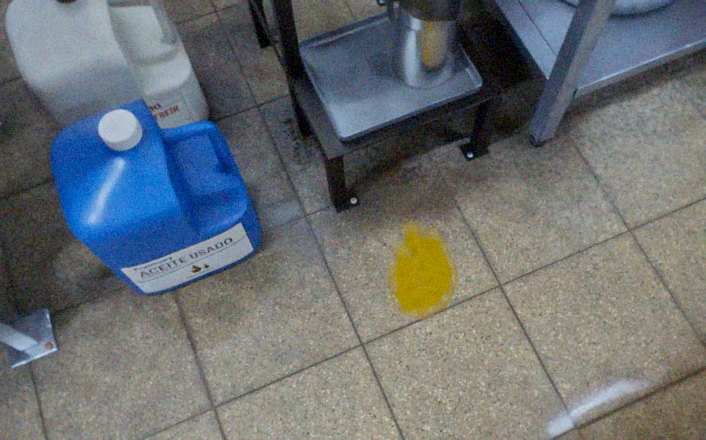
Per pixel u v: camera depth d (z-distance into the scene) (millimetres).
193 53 1507
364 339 1239
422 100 1205
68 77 1130
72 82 1138
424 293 1271
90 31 1122
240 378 1213
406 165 1384
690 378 1201
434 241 1313
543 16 1281
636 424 1171
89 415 1191
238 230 1181
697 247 1302
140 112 1042
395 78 1225
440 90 1213
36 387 1213
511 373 1210
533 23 1276
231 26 1537
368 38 1262
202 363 1225
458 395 1195
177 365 1224
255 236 1261
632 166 1376
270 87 1467
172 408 1194
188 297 1276
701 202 1341
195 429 1178
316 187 1367
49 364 1228
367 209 1345
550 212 1336
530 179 1367
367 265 1297
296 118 1375
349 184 1368
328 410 1188
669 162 1378
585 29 1047
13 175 1388
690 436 1162
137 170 1002
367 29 1271
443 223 1331
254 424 1180
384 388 1202
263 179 1376
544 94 1255
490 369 1213
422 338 1238
